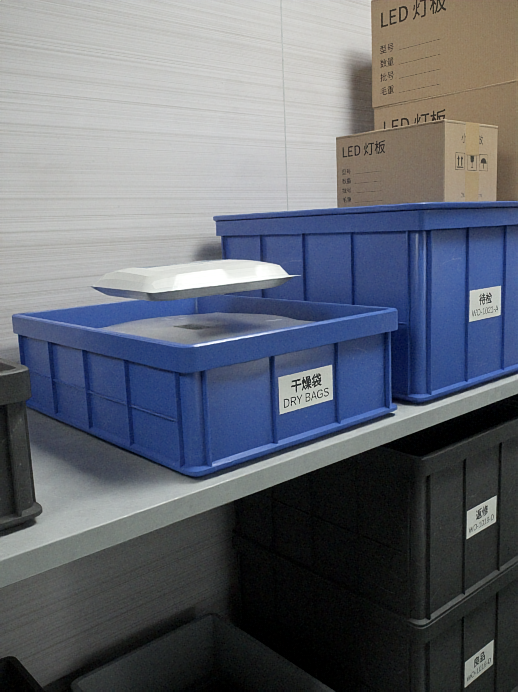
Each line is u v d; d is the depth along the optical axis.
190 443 0.819
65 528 0.707
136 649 1.397
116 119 1.325
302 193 1.675
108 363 0.946
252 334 0.850
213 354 0.808
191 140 1.444
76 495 0.795
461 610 1.255
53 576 1.338
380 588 1.244
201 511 0.801
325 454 0.936
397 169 1.299
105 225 1.333
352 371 0.993
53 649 1.354
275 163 1.607
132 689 1.390
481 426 1.477
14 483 0.698
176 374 0.810
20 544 0.675
